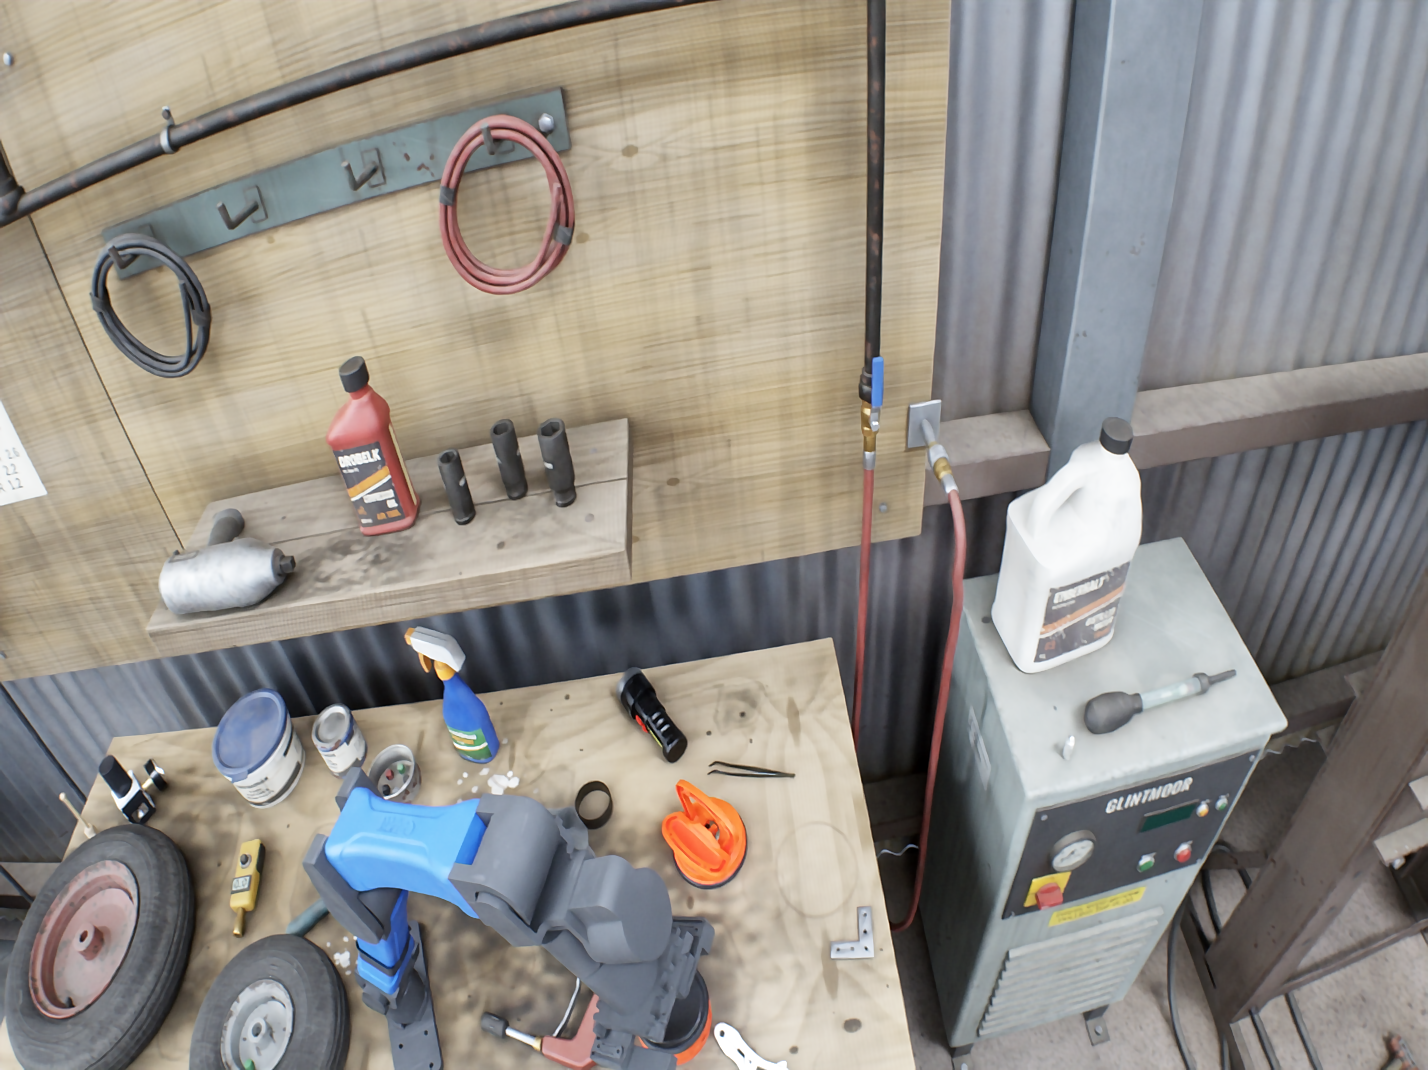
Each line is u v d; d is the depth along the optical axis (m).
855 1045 0.894
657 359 1.021
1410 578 1.600
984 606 1.227
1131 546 1.021
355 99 0.806
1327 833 1.170
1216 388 1.220
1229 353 1.217
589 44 0.803
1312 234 1.102
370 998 0.875
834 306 0.997
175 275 0.888
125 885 1.062
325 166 0.836
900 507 1.186
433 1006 0.981
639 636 1.467
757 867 1.069
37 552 1.102
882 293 0.991
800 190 0.910
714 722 1.241
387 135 0.826
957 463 1.176
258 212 0.852
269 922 1.079
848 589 1.458
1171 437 1.174
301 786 1.244
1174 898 1.282
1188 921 1.672
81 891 1.048
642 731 1.247
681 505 1.154
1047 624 1.069
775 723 1.224
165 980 0.961
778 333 1.013
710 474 1.128
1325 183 1.051
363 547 0.952
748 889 1.050
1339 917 1.616
